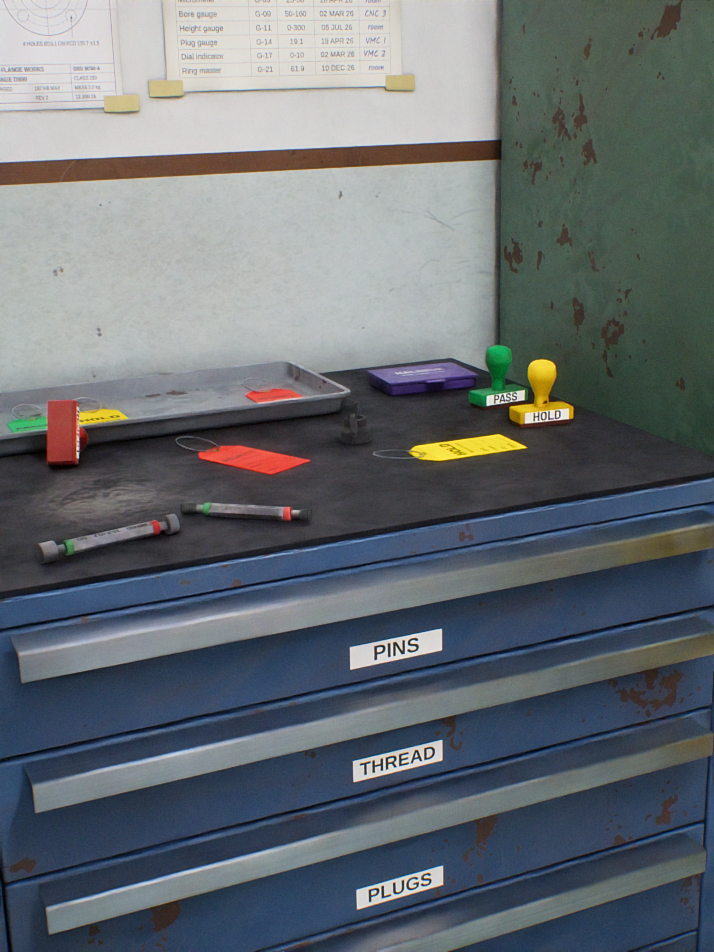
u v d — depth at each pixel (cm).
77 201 147.0
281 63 152.1
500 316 170.7
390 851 113.2
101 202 148.1
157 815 102.9
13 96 141.1
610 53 140.7
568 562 108.7
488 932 115.7
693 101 129.2
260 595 100.5
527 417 133.5
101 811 100.8
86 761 97.3
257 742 100.9
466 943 114.9
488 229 169.0
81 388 147.9
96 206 148.0
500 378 142.1
